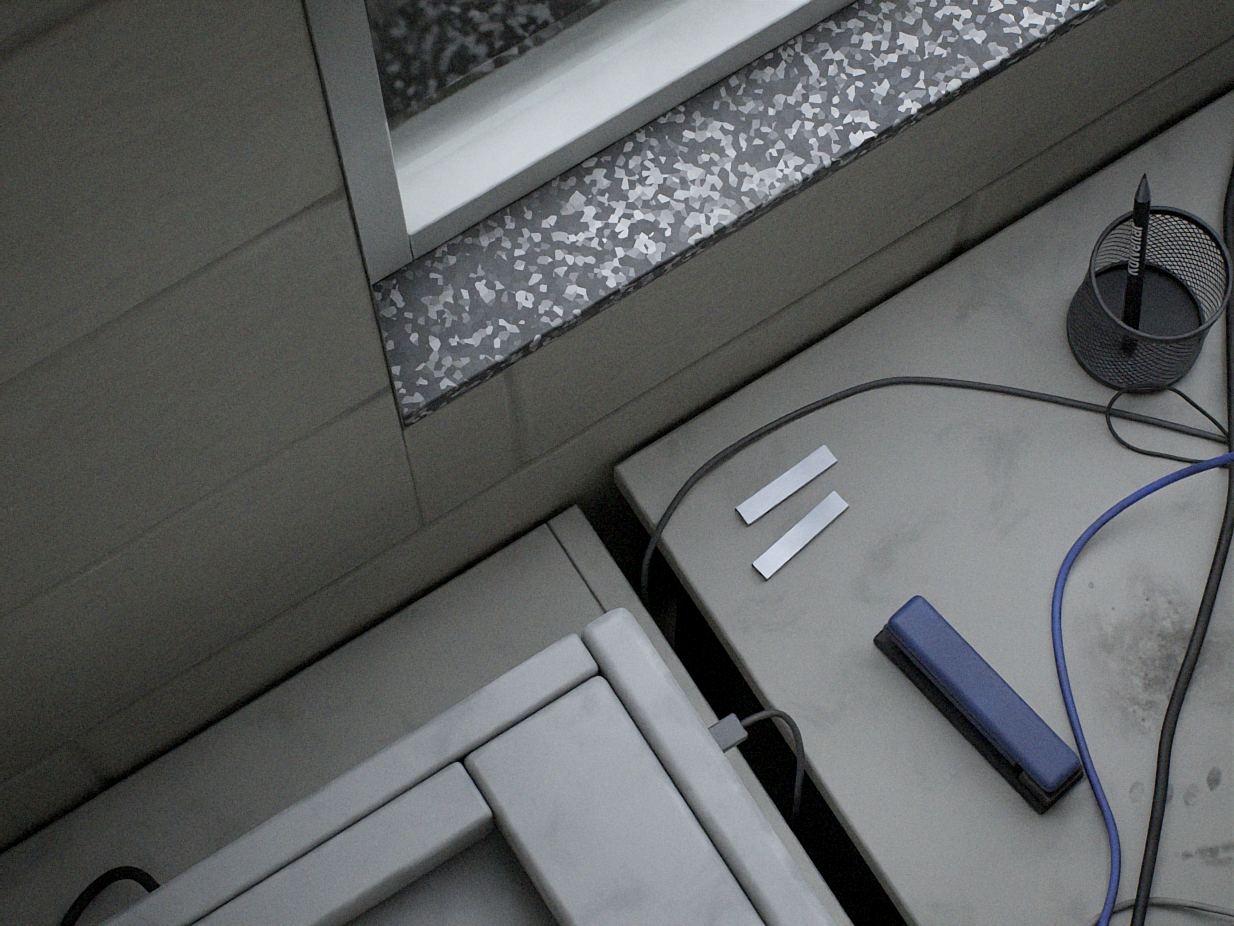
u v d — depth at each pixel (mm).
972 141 1646
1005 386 1789
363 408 1448
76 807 1765
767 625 1750
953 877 1707
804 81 1548
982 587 1757
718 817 1510
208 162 1108
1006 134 1672
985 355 1799
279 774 1753
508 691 1528
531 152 1502
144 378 1253
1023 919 1700
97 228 1102
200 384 1295
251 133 1108
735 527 1767
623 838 1506
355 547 1636
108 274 1143
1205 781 1724
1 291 1101
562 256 1520
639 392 1695
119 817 1745
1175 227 1745
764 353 1775
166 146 1076
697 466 1778
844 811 1718
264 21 1036
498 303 1512
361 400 1434
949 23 1558
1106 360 1760
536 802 1511
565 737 1521
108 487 1339
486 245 1521
